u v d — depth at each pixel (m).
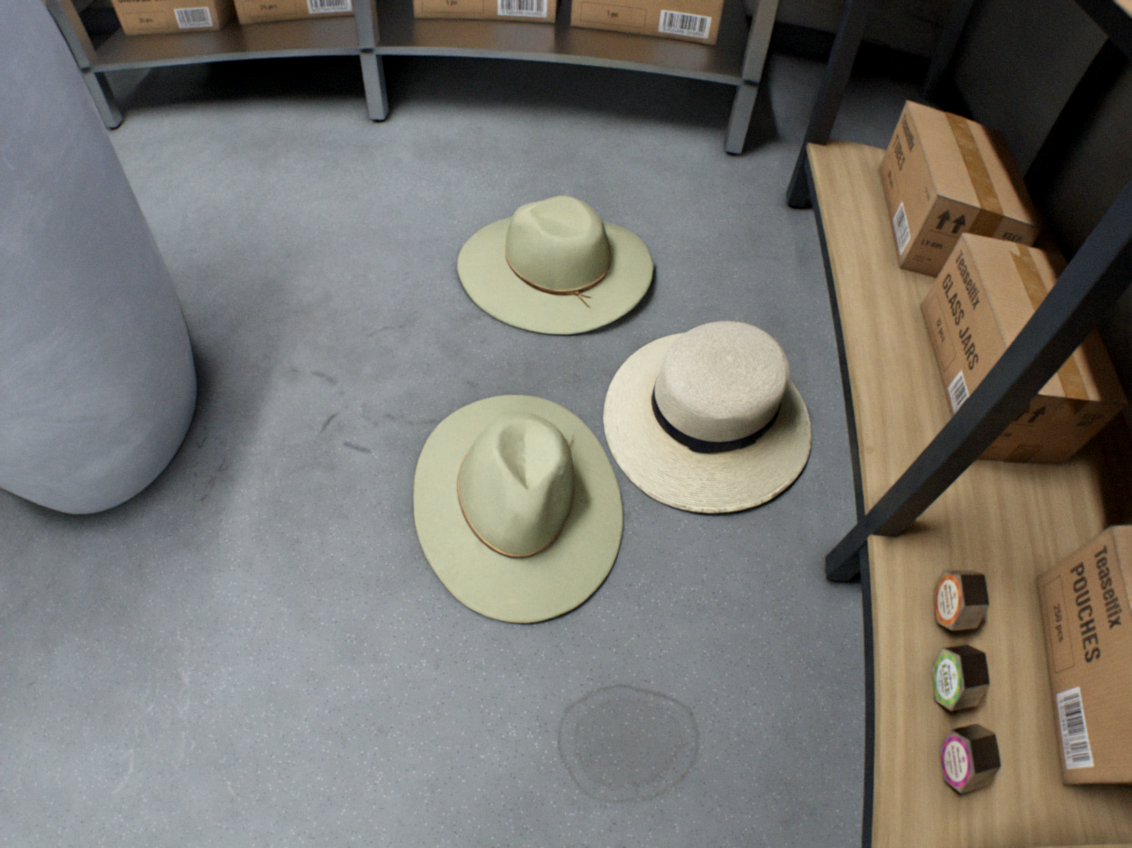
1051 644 0.777
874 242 1.190
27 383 0.715
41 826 0.753
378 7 1.540
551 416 1.141
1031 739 0.721
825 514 1.103
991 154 1.100
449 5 1.466
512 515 0.940
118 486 0.984
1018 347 0.576
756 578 1.041
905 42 1.813
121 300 0.821
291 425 1.145
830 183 1.274
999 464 0.949
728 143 1.563
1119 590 0.663
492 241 1.355
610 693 0.940
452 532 1.020
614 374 1.232
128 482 0.998
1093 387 0.814
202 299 1.287
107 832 0.758
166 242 1.374
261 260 1.347
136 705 0.865
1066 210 1.246
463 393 1.196
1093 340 0.863
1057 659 0.756
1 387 0.688
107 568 0.978
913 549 0.871
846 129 1.711
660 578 1.036
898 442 0.962
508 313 1.279
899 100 1.841
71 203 0.677
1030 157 1.384
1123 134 1.051
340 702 0.908
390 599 0.997
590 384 1.218
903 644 0.799
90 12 1.892
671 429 1.083
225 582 0.988
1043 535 0.885
